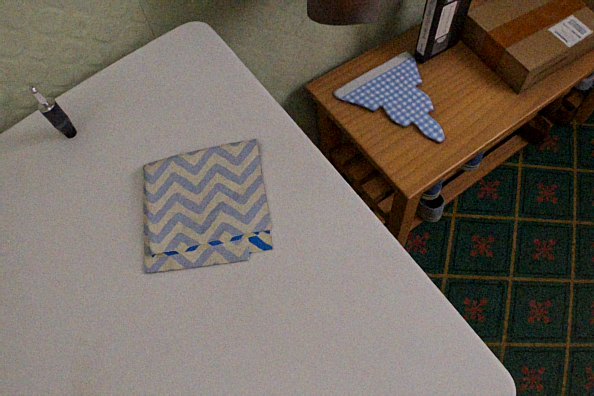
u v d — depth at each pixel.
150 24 0.557
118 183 0.458
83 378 0.384
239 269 0.428
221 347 0.401
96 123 0.485
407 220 0.925
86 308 0.408
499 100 0.854
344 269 0.430
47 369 0.385
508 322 1.162
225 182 0.456
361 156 1.303
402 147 0.807
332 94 0.846
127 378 0.386
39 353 0.390
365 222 0.448
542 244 1.244
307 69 0.854
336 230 0.444
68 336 0.398
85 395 0.379
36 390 0.377
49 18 0.457
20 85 0.494
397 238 0.992
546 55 0.814
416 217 1.181
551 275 1.211
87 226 0.439
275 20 0.700
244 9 0.642
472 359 0.403
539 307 1.178
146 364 0.392
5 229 0.435
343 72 0.867
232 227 0.438
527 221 1.268
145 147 0.474
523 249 1.237
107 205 0.448
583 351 1.136
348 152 1.026
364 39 0.889
